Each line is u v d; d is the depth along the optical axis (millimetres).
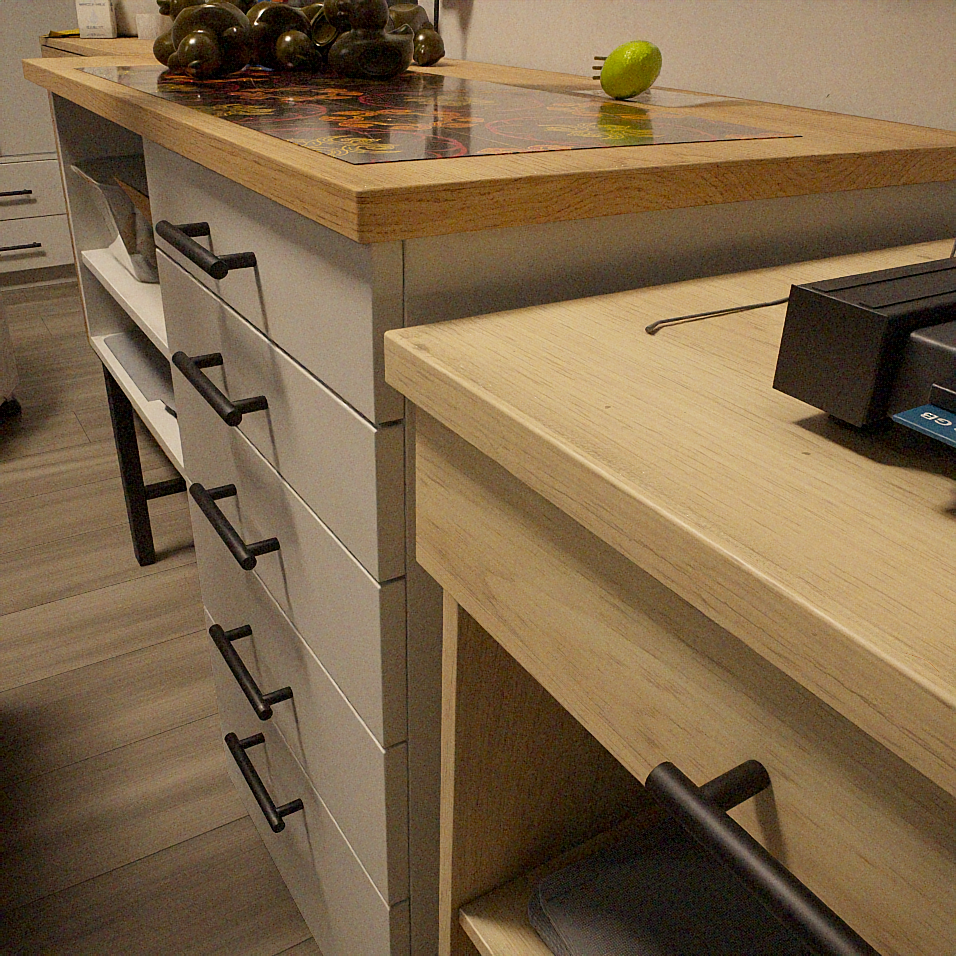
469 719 528
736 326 440
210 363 690
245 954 923
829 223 604
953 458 318
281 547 675
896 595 242
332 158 482
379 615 535
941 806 227
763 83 878
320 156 487
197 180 648
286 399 588
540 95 821
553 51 1131
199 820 1075
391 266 443
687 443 322
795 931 235
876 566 255
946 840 228
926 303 305
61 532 1632
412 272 449
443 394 381
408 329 421
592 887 590
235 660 773
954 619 233
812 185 565
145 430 2016
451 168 463
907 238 659
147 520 1513
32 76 1121
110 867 1010
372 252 435
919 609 237
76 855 1022
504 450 350
